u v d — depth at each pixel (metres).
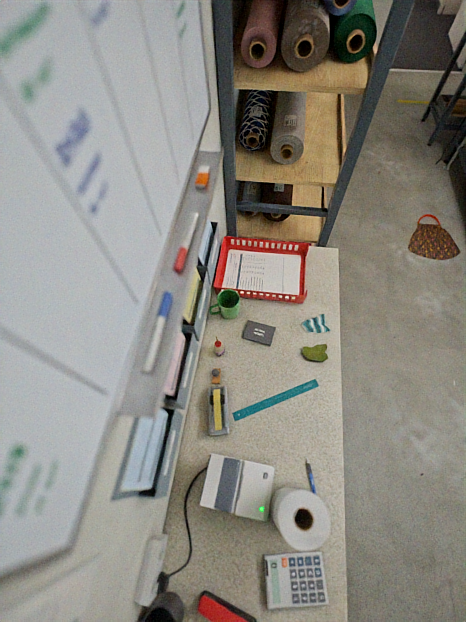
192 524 0.854
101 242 0.356
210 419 0.957
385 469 1.699
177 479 0.907
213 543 0.832
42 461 0.295
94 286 0.351
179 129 0.581
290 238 1.477
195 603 0.774
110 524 0.498
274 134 1.171
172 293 0.530
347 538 1.553
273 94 1.373
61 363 0.307
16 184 0.231
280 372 1.058
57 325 0.295
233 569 0.805
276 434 0.963
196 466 0.923
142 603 0.659
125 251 0.418
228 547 0.827
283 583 0.778
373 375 1.955
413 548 1.529
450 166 2.904
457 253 2.405
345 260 2.397
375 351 2.032
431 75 3.701
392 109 3.374
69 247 0.300
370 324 2.127
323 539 0.651
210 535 0.841
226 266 1.273
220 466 0.810
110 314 0.396
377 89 0.851
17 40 0.218
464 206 2.651
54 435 0.309
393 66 3.822
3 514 0.253
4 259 0.227
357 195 2.739
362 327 2.118
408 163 2.936
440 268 2.343
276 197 1.414
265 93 1.296
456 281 2.284
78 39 0.280
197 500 0.881
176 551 0.825
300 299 1.155
